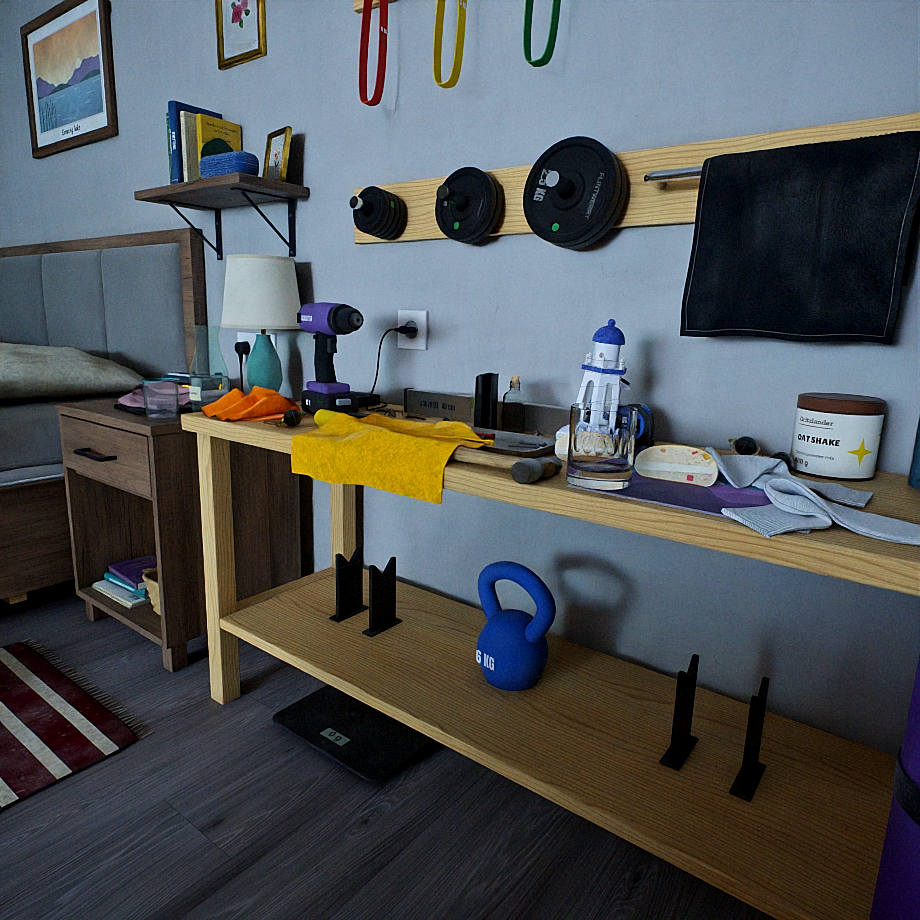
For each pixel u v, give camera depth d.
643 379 1.151
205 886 0.946
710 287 0.954
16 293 2.568
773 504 0.711
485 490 0.849
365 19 1.339
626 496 0.753
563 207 1.101
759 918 0.920
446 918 0.907
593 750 0.960
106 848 1.008
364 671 1.156
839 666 1.025
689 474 0.817
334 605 1.414
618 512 0.739
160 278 1.918
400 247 1.444
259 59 1.633
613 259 1.152
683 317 0.997
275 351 1.625
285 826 1.061
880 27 0.880
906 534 0.626
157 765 1.194
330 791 1.142
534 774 0.906
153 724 1.312
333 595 1.464
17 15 2.387
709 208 0.942
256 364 1.595
